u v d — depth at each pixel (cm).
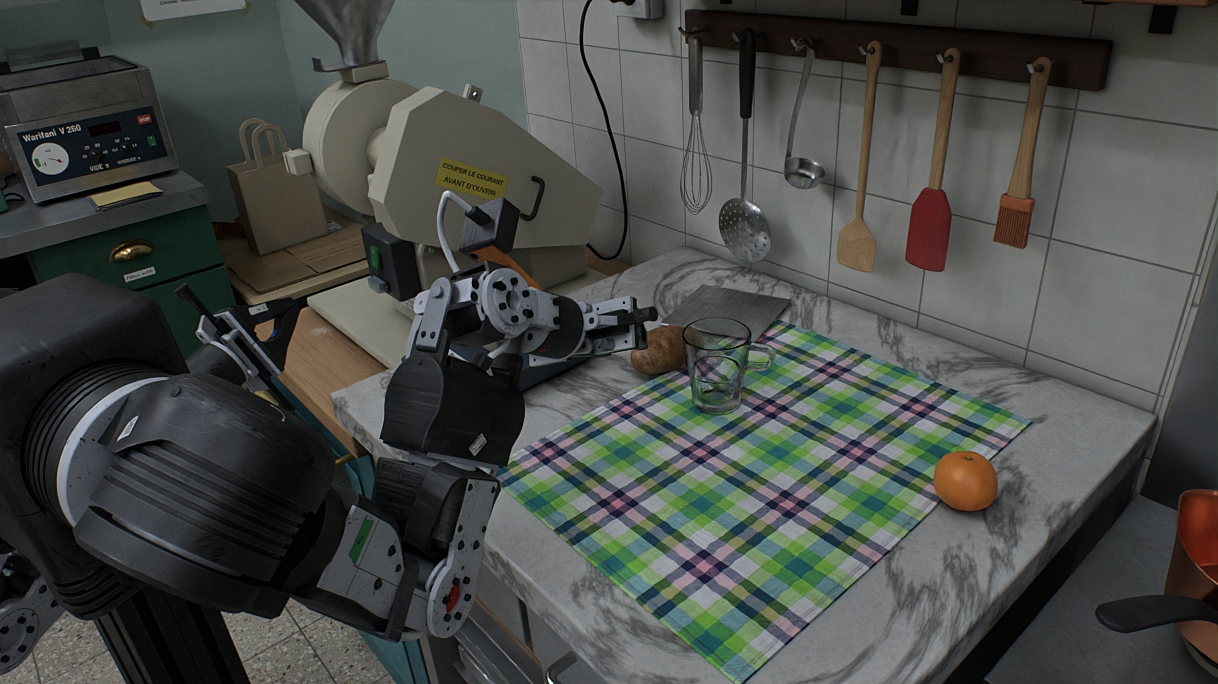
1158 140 80.8
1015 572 70.9
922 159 101.9
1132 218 85.3
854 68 104.8
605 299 125.0
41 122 184.3
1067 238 91.3
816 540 76.0
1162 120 79.9
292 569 44.6
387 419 60.2
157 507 36.9
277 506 39.8
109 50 228.8
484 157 117.3
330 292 146.5
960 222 100.9
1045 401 93.4
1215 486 88.0
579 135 155.1
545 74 156.6
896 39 97.0
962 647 66.5
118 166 197.6
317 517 45.8
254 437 38.7
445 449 58.5
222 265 209.1
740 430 92.3
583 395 101.3
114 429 41.2
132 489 37.5
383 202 109.2
